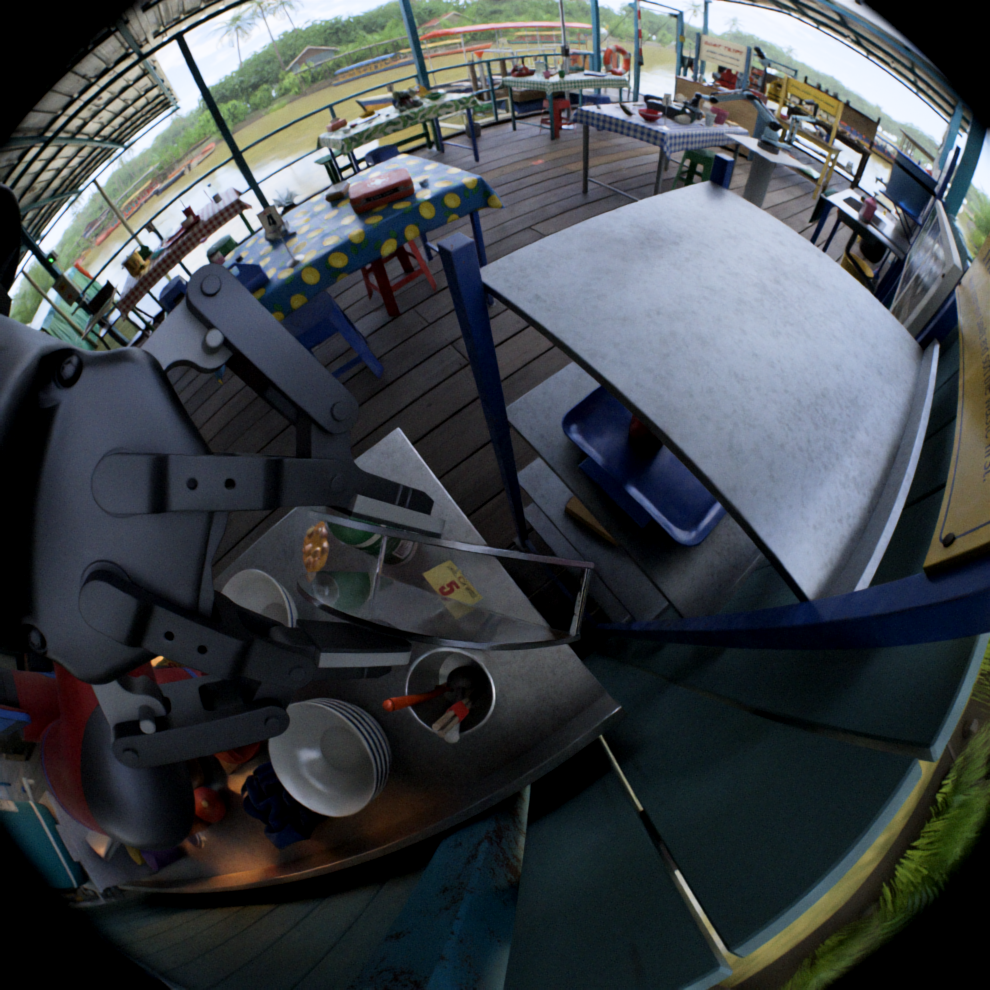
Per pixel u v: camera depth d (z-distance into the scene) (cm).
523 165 255.7
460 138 307.3
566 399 56.3
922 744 6.0
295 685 8.8
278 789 39.2
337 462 9.4
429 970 7.7
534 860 22.8
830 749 12.3
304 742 38.2
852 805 7.2
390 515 11.0
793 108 226.2
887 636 10.3
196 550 6.8
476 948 10.9
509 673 45.1
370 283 179.1
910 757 6.2
